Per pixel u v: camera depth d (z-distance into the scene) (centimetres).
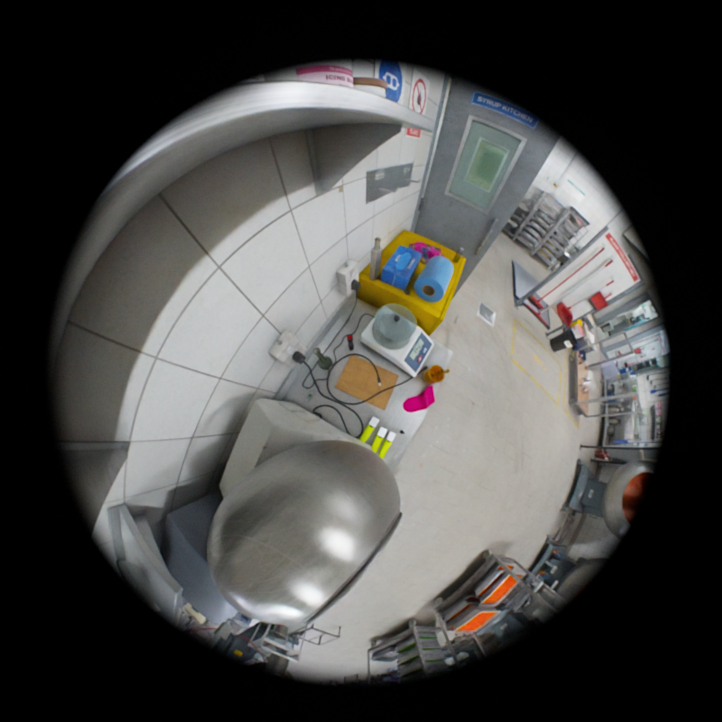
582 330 128.5
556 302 112.6
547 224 133.3
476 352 155.6
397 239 76.6
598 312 157.2
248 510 11.0
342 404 65.8
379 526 14.3
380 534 13.9
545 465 115.8
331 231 37.0
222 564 6.3
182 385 22.2
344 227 40.0
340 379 68.6
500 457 126.1
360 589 89.8
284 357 47.5
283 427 30.2
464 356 154.6
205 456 34.9
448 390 146.2
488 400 142.3
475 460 127.7
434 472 127.4
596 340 165.2
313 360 71.2
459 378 148.8
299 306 47.2
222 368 31.5
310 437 37.5
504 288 182.7
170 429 21.3
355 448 24.2
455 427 137.2
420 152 32.2
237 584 5.3
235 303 26.6
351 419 64.9
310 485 14.6
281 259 30.2
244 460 28.1
